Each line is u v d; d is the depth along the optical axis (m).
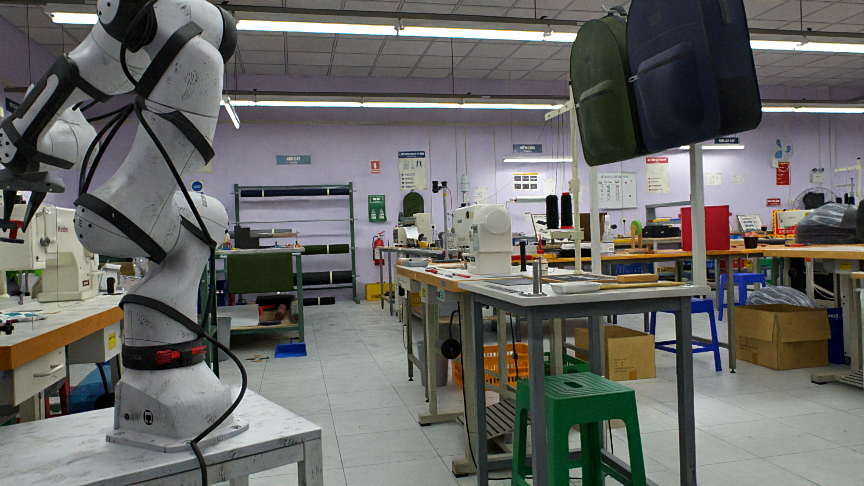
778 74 9.939
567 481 1.689
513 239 5.530
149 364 0.938
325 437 2.823
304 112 8.955
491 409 2.825
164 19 0.922
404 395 3.520
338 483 2.287
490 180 9.570
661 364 4.086
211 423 0.923
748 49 1.306
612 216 10.021
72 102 1.064
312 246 8.644
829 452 2.423
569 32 4.809
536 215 5.759
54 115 1.067
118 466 0.822
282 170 8.888
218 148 8.697
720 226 3.835
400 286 3.575
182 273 0.987
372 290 8.880
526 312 1.540
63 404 2.802
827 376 3.447
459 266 2.988
